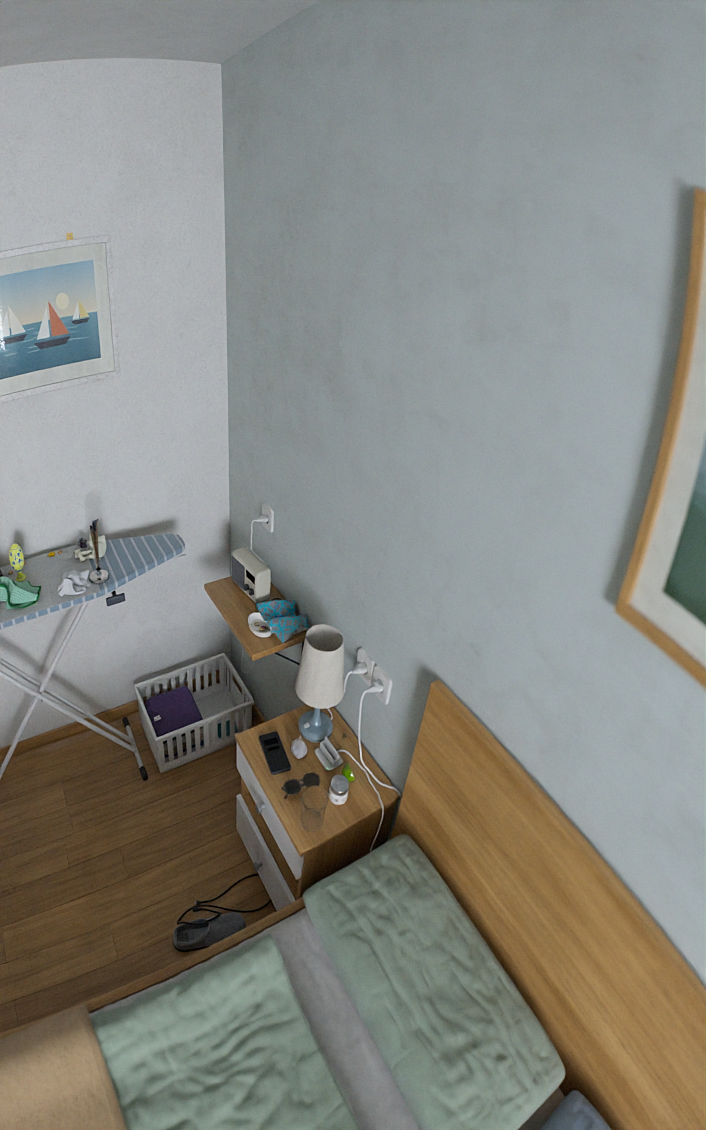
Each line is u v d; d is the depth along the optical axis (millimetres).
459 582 1144
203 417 2144
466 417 1009
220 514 2395
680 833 661
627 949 745
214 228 1791
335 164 1150
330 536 1645
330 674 1560
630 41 374
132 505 2186
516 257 773
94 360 1837
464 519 1086
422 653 1327
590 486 761
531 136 642
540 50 539
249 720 2470
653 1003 672
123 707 2633
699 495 555
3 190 1426
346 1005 1141
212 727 2385
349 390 1375
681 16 252
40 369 1764
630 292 584
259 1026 1030
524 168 684
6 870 1988
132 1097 923
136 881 1968
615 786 803
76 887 1943
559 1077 836
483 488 1012
